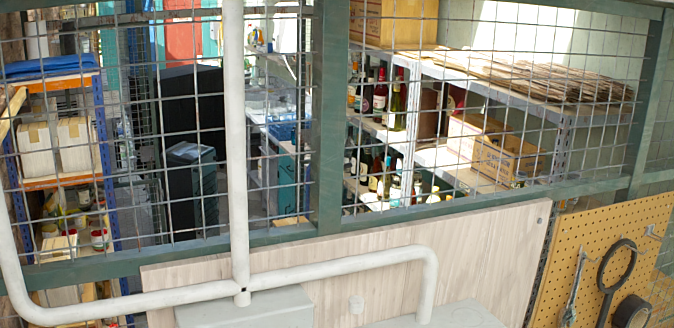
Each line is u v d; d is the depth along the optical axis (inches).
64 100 120.21
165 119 215.66
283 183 175.04
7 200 85.78
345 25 28.26
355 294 35.36
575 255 42.46
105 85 122.28
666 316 62.22
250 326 29.88
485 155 88.60
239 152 26.55
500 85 79.43
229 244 31.68
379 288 35.89
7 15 100.78
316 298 34.36
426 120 104.71
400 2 109.21
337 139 31.02
